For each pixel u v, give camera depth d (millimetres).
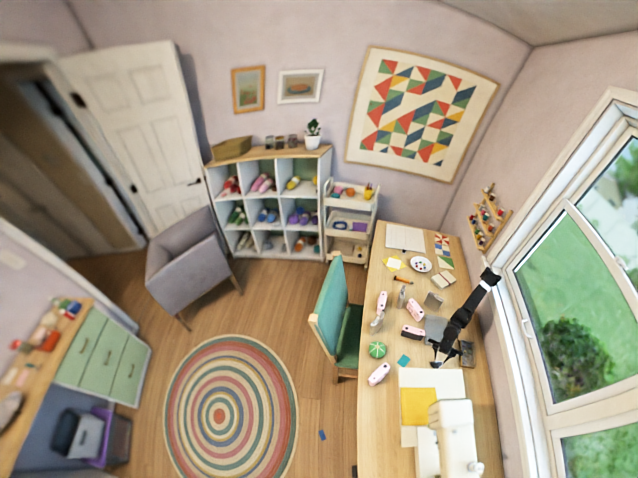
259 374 1318
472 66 691
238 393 1190
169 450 702
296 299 1695
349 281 1972
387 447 801
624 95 233
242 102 517
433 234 1530
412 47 539
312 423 1337
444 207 1910
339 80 688
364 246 2068
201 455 856
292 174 1278
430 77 776
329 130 1056
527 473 753
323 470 1221
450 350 944
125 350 518
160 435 699
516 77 731
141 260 961
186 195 787
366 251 2044
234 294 1471
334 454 1300
